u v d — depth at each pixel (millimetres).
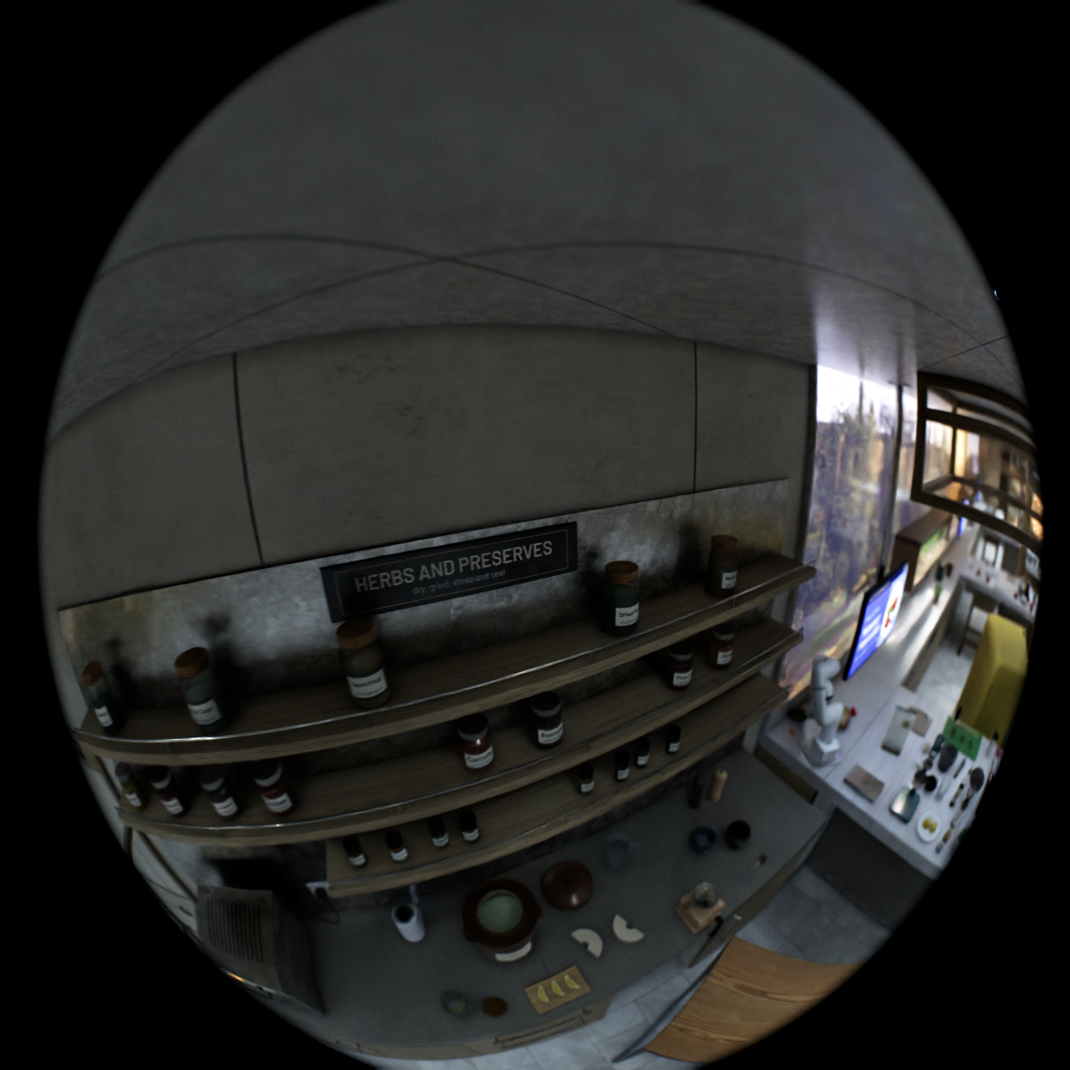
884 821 1028
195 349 488
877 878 1100
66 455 404
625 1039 936
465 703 776
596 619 1076
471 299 597
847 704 1784
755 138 164
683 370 1044
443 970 850
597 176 248
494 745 996
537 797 1109
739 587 1184
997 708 977
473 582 917
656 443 1061
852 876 1287
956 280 197
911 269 255
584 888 1129
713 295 570
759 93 115
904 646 2106
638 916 1027
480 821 1028
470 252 399
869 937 849
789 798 1353
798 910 1393
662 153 208
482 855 919
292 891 897
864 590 1972
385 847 919
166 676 644
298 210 228
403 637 883
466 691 812
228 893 695
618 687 1198
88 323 152
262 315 455
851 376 1415
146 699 619
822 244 297
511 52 113
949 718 1320
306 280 382
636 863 1233
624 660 926
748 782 1496
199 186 128
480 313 699
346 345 702
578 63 123
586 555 1035
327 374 700
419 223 309
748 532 1303
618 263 454
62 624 429
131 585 581
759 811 1338
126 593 575
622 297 621
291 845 867
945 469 2813
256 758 610
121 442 514
